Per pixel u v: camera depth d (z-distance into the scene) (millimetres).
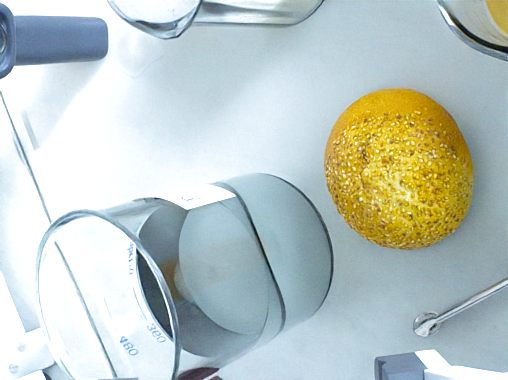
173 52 410
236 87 385
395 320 347
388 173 297
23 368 517
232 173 397
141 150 440
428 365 148
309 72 355
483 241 312
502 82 294
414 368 148
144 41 423
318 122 357
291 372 394
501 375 112
